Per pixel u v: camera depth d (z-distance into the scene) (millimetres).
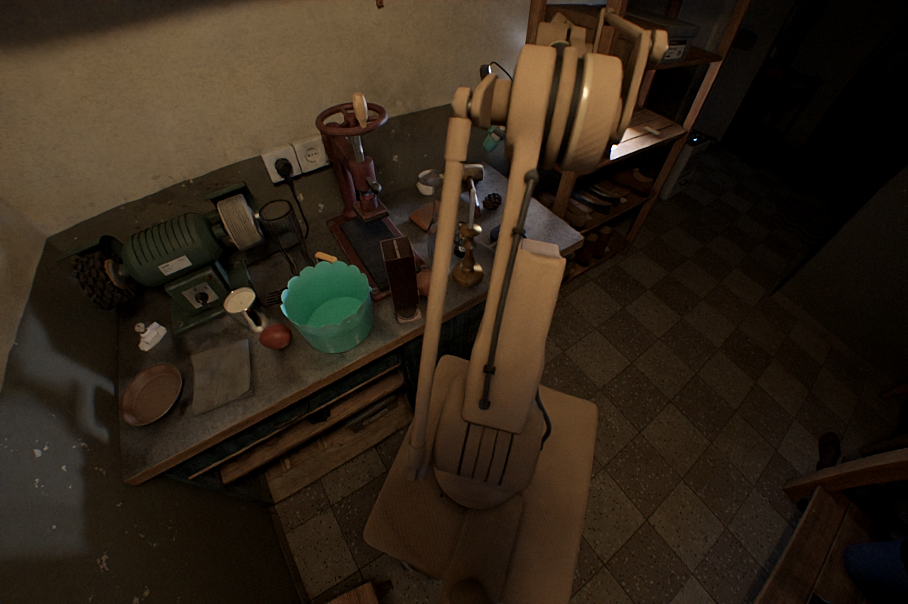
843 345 1608
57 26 449
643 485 1260
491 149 660
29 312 506
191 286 720
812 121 3073
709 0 1376
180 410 642
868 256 1376
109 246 668
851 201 2762
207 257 701
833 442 1282
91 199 644
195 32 576
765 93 2685
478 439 350
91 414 559
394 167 1093
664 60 977
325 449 1249
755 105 3166
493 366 325
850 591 843
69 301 628
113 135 599
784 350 1662
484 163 1274
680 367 1603
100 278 597
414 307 827
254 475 1086
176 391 663
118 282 637
